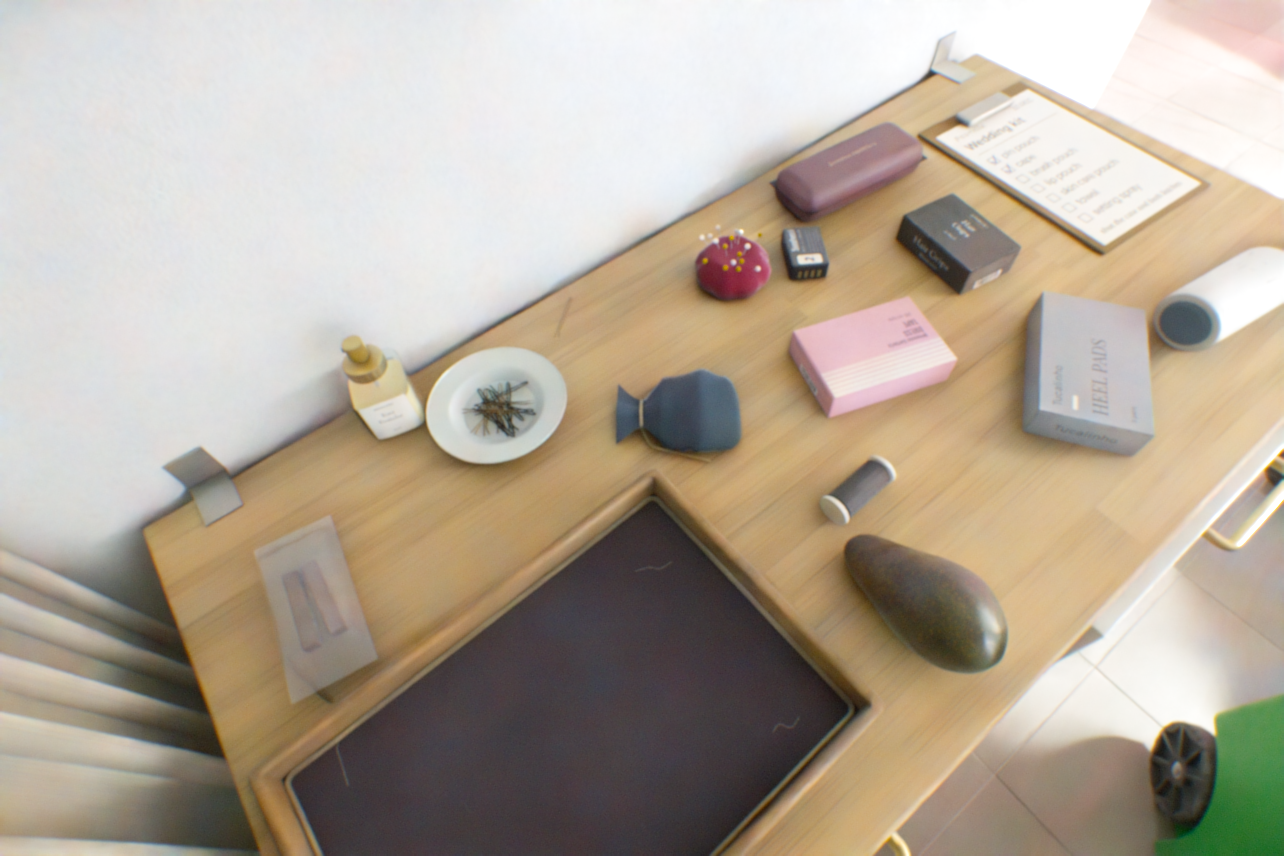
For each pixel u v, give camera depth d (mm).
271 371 516
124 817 426
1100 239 632
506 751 416
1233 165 2029
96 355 428
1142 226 639
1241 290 530
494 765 412
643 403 546
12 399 414
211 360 479
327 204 457
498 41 456
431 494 525
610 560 480
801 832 390
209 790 493
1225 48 2366
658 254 657
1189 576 1362
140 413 472
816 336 555
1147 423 492
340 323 526
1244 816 949
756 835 367
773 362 578
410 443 551
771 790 397
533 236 591
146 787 437
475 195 525
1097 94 1197
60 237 374
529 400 563
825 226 667
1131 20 1078
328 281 495
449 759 415
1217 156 2055
